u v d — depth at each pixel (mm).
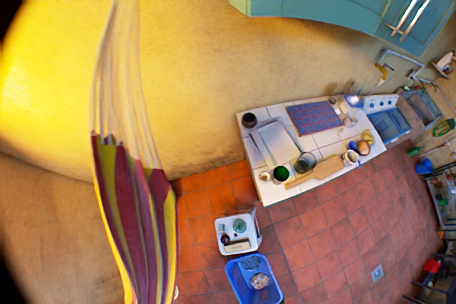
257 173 607
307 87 729
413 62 598
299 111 746
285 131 672
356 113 818
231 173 1446
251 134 677
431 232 1093
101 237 568
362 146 645
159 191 302
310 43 453
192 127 713
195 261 1015
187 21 251
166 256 364
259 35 378
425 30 163
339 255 1105
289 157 627
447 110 984
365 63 620
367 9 147
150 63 308
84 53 130
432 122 921
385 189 1438
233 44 383
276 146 646
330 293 905
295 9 148
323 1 135
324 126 714
